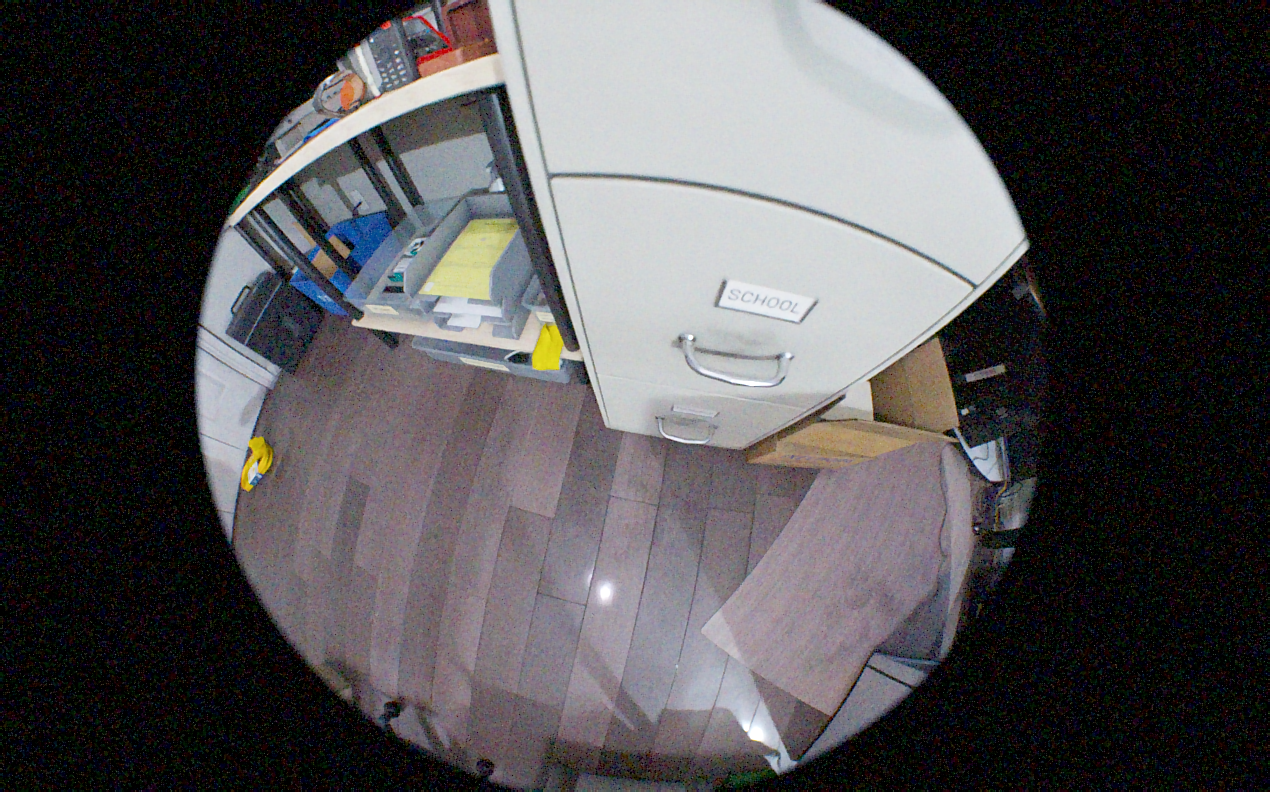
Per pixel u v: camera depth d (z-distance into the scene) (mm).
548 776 301
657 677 475
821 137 97
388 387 826
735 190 150
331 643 415
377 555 588
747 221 160
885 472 656
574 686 465
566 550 624
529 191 284
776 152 114
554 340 634
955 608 396
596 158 141
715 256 193
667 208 166
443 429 761
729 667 474
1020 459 439
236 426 625
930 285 144
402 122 565
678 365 359
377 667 417
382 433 754
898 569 521
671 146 127
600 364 402
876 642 430
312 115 414
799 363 292
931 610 425
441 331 670
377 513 644
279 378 867
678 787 268
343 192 805
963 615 367
